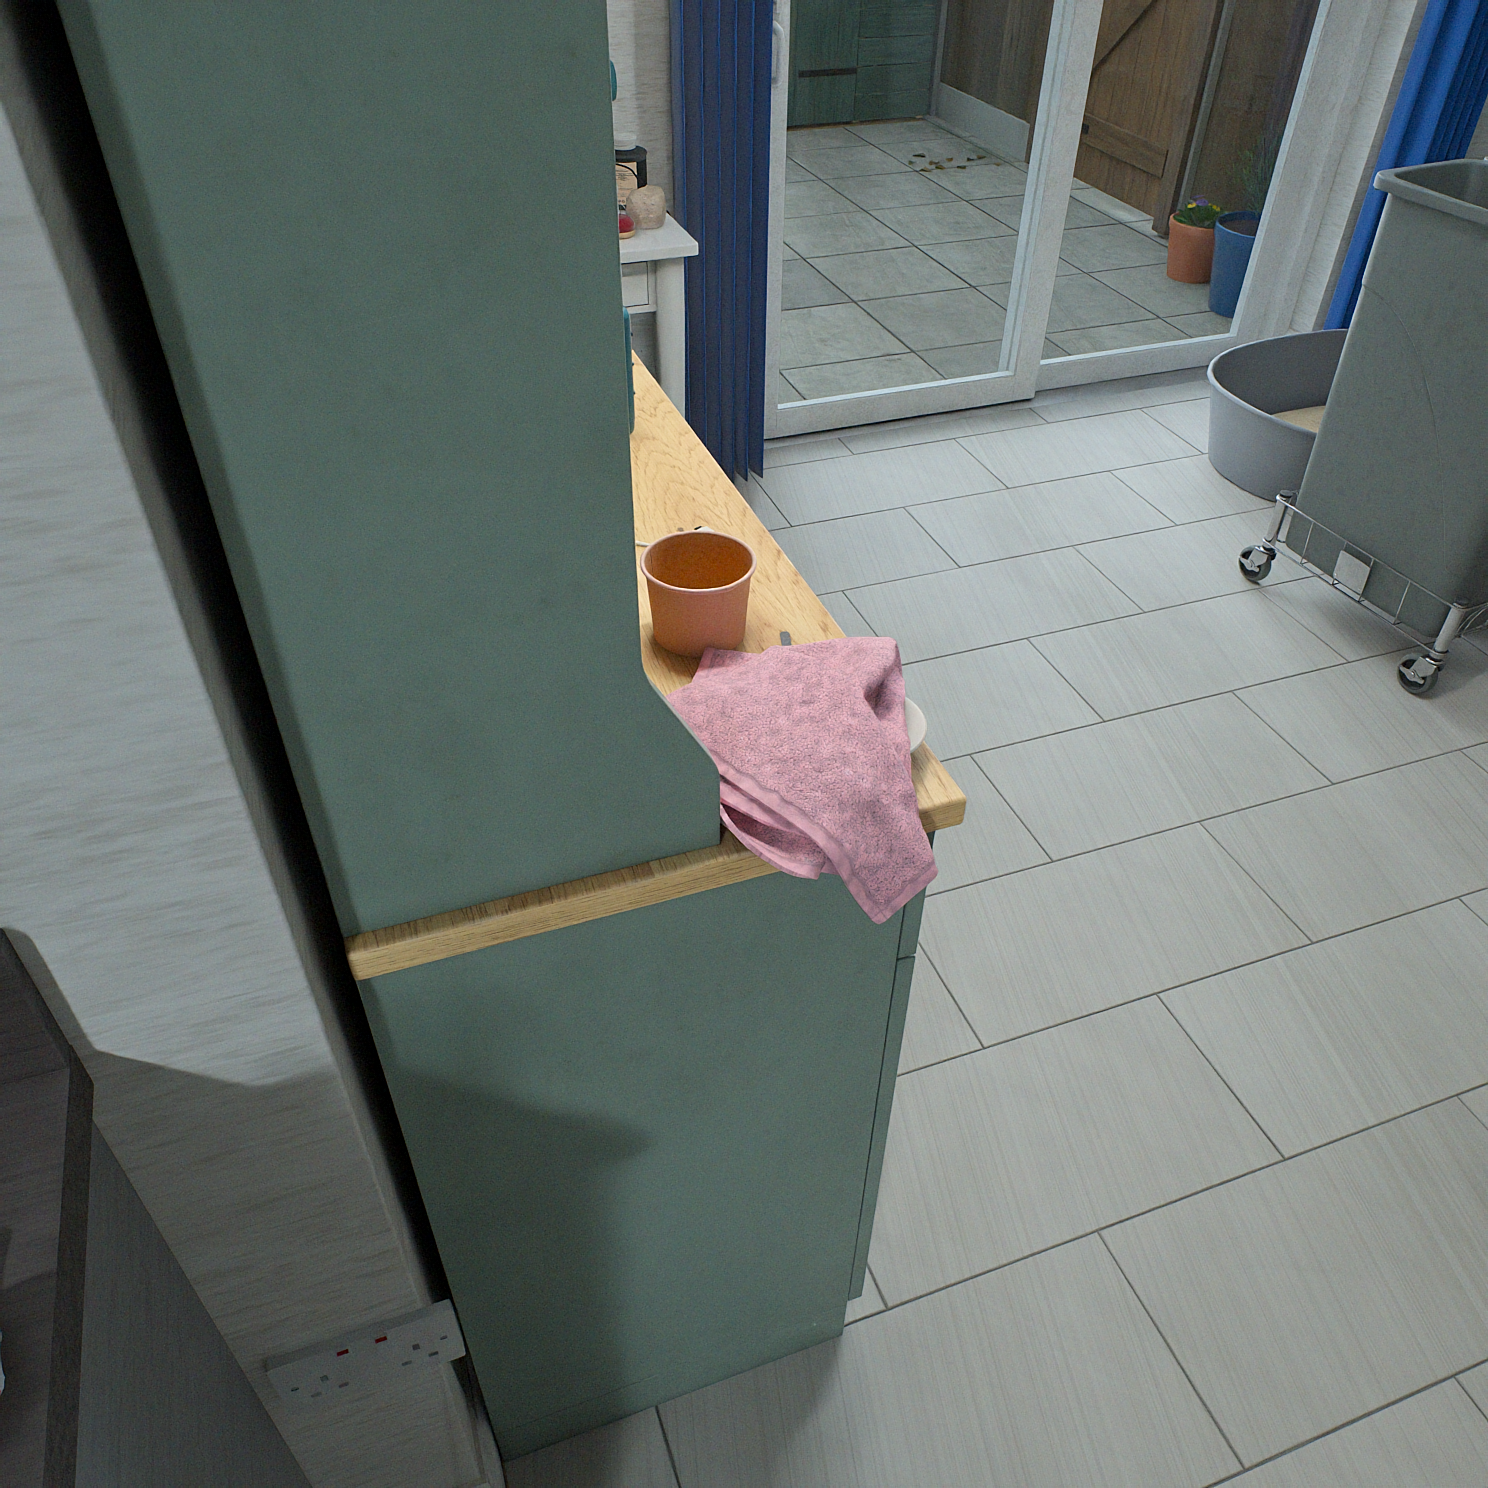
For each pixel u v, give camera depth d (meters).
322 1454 1.083
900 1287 1.511
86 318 0.480
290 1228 0.861
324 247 0.527
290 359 0.551
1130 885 2.044
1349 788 2.241
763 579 1.120
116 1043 0.696
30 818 0.587
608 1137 1.025
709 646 1.018
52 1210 0.608
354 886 0.758
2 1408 0.537
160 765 0.594
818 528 2.941
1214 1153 1.661
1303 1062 1.777
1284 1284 1.521
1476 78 3.081
